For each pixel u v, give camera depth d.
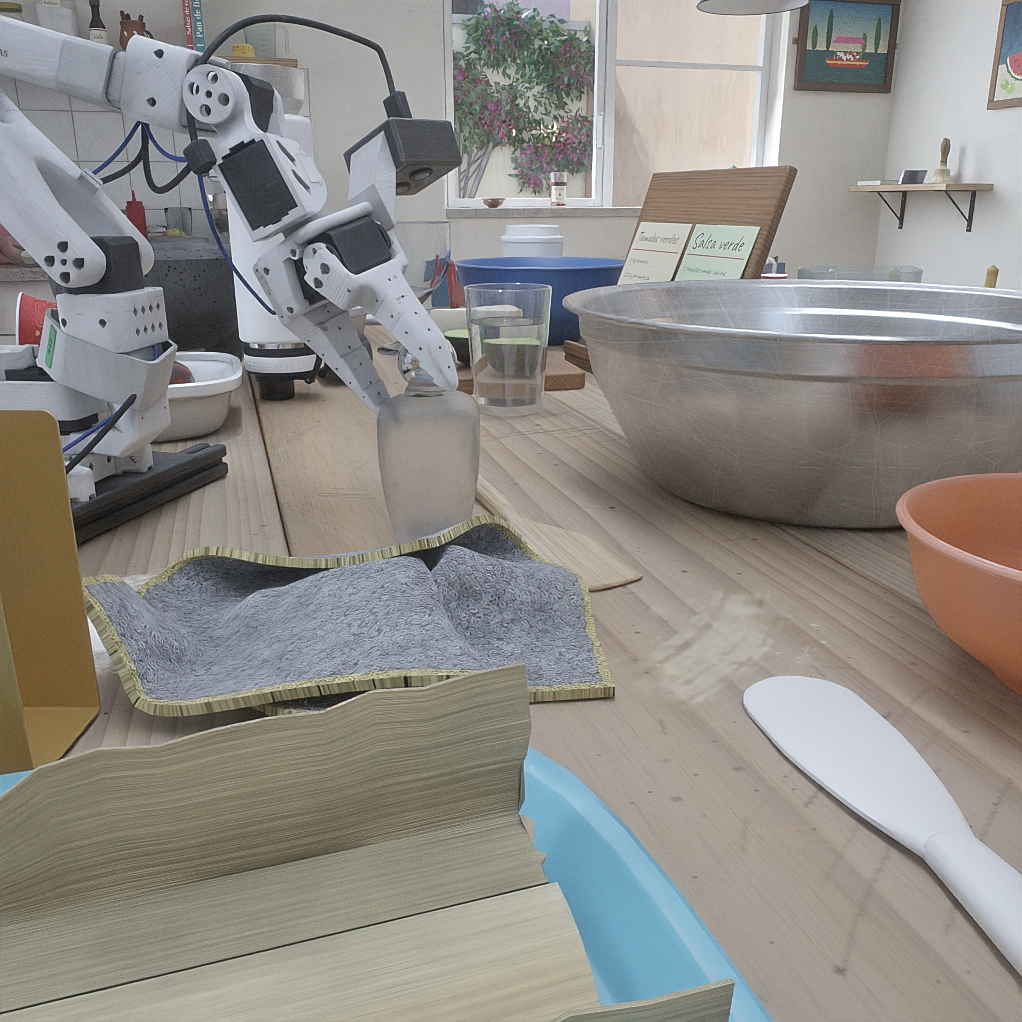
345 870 0.233
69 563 0.315
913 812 0.267
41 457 0.304
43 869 0.215
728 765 0.302
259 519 0.537
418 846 0.240
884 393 0.445
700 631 0.396
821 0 3.588
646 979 0.207
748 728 0.323
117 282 0.465
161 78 0.418
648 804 0.283
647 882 0.225
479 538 0.449
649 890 0.222
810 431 0.464
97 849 0.217
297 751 0.222
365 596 0.353
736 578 0.452
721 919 0.238
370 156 0.455
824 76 3.683
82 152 3.023
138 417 0.481
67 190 0.476
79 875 0.218
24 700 0.331
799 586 0.442
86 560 0.477
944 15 3.513
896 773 0.287
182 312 0.848
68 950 0.212
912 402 0.446
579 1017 0.136
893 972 0.221
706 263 0.885
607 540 0.503
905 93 3.745
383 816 0.237
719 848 0.264
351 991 0.205
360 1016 0.198
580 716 0.331
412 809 0.239
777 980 0.219
